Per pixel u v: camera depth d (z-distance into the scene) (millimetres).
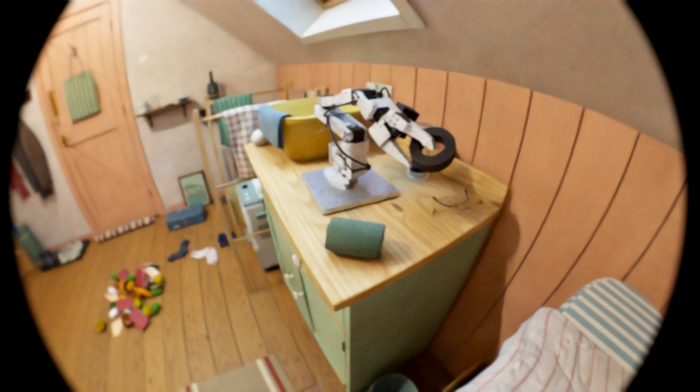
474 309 682
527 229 474
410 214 493
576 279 360
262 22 964
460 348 772
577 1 145
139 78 1300
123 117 1353
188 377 773
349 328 413
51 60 718
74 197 1262
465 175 581
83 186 1309
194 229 1764
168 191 1869
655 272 186
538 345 190
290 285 1170
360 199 516
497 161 513
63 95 919
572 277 370
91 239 1492
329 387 841
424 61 585
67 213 1256
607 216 286
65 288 954
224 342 987
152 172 1707
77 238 1383
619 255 264
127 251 1446
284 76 1746
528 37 269
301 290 799
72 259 1200
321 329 767
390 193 538
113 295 1032
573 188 349
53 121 923
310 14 878
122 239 1561
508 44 319
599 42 164
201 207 1864
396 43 583
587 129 293
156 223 1799
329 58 1018
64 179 1155
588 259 332
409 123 375
